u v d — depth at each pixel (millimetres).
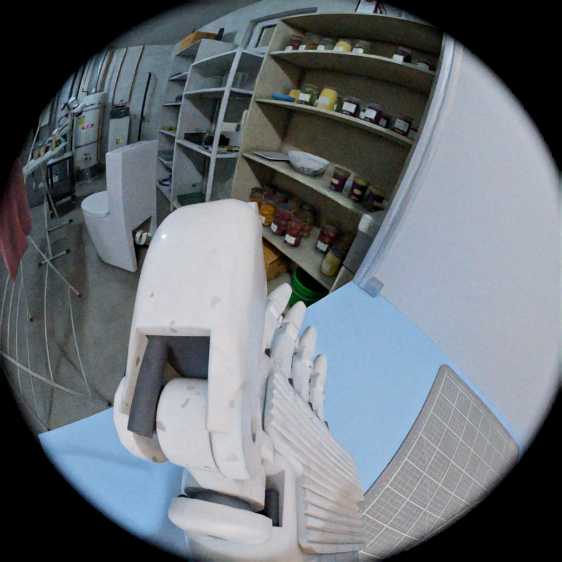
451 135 240
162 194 2251
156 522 85
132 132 2623
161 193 2267
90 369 761
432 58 431
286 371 108
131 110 2293
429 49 379
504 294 253
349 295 433
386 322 402
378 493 161
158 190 2315
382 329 385
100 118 1757
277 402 53
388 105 752
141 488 115
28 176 1115
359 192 847
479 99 157
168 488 130
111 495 85
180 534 84
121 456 134
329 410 253
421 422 247
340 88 863
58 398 541
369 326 383
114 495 88
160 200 2134
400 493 157
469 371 330
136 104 2274
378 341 361
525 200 175
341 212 1188
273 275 1487
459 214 289
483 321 296
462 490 133
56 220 1443
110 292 1142
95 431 139
